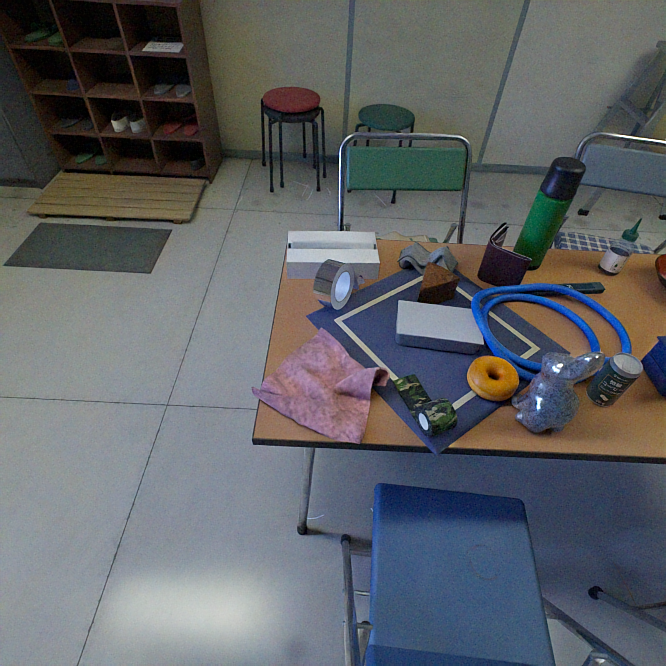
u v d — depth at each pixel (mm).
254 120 2696
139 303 1924
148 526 1295
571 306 1000
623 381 752
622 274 1089
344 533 1306
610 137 1415
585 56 2389
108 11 2291
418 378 839
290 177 2737
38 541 1254
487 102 2579
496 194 2707
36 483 1367
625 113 2602
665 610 1205
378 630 769
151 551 1249
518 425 779
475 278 1053
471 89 2529
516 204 2636
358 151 1333
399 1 2232
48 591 1171
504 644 763
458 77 2485
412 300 988
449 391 822
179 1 1994
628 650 1139
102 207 2341
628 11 2235
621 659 644
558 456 753
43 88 2306
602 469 1483
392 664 523
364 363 859
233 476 1410
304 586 1206
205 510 1333
